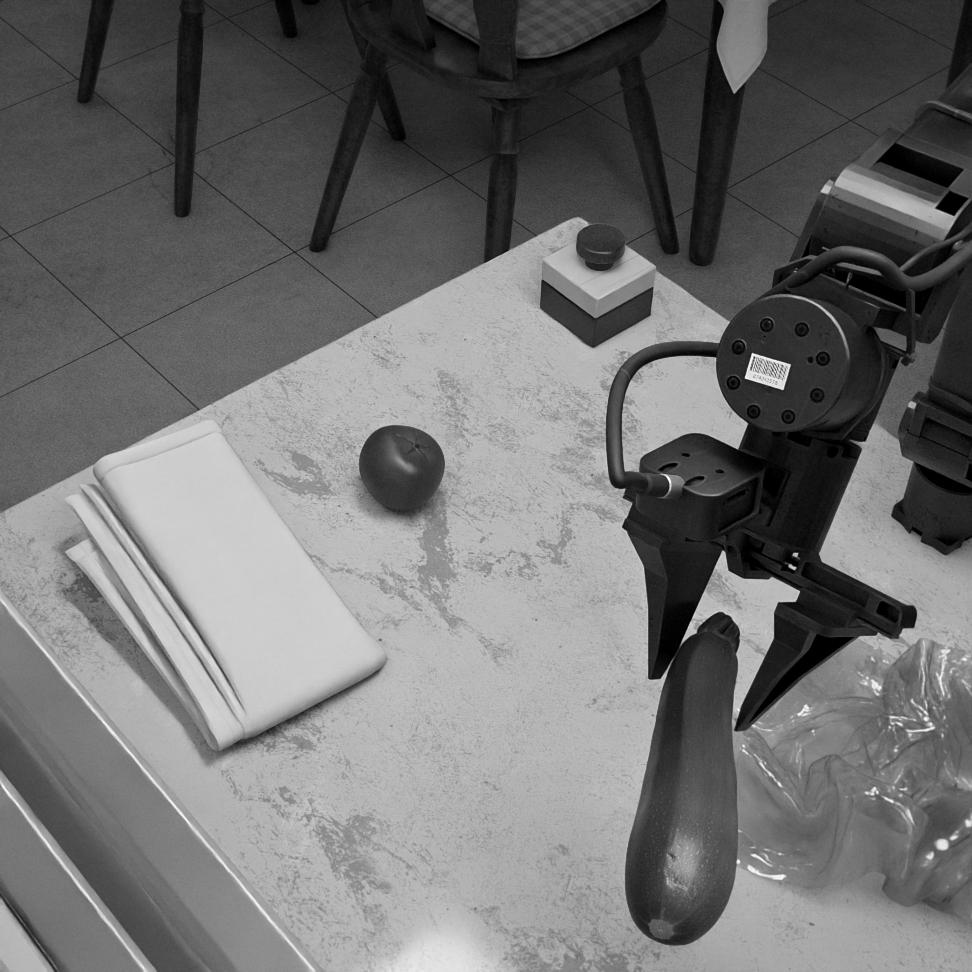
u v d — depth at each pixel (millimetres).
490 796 1107
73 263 2730
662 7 2434
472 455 1327
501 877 1066
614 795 1110
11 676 281
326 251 2763
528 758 1129
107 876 263
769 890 1062
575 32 2343
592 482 1308
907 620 814
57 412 2489
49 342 2596
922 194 800
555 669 1181
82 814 271
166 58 3155
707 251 2727
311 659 1149
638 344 1422
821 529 841
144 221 2810
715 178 2621
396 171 2919
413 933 1038
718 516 773
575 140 2993
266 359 2577
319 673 1144
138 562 1182
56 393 2517
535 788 1112
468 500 1293
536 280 1478
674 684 871
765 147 2987
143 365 2563
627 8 2392
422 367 1397
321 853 1076
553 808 1102
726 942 1037
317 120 3023
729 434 1348
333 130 3002
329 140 2980
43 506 1281
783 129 3027
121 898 260
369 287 2700
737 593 1232
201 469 1220
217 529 1196
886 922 1048
